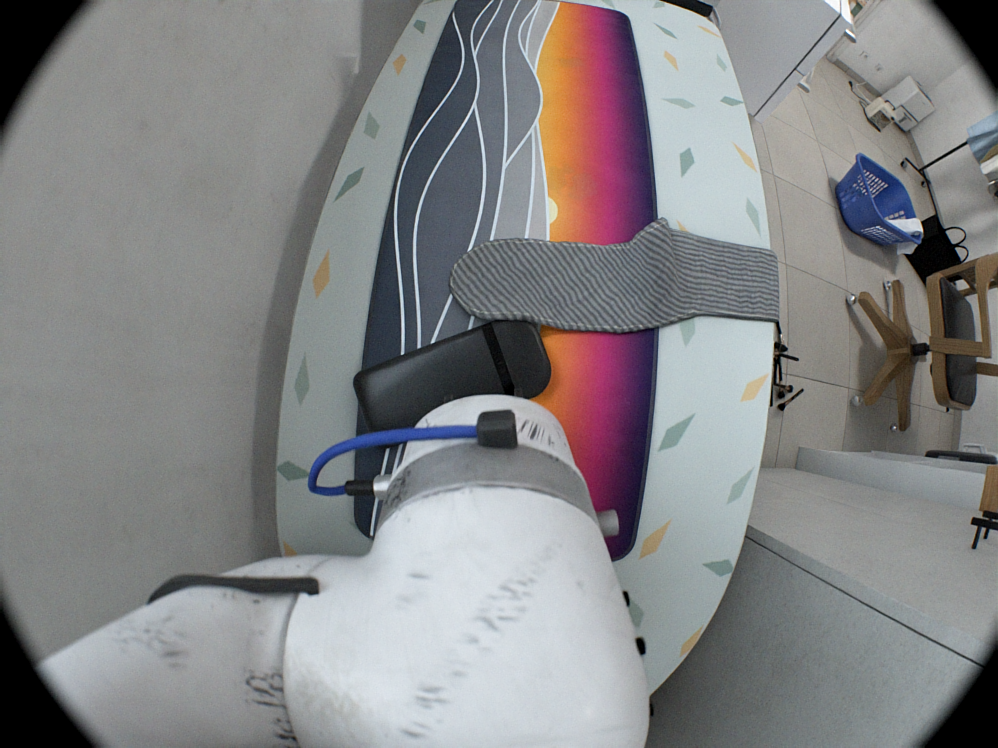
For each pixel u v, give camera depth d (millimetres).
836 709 128
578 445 247
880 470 675
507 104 264
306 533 244
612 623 63
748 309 251
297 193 356
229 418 304
